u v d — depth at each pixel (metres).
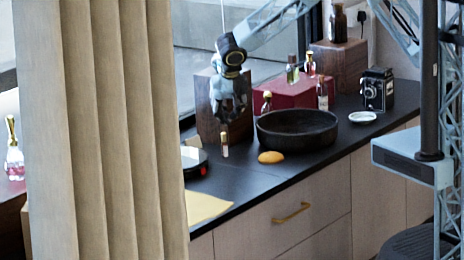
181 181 3.113
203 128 4.193
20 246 3.437
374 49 5.228
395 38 3.628
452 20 3.450
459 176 3.677
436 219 3.674
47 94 2.798
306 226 3.997
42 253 2.939
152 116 3.002
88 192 2.957
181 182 3.114
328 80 4.490
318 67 4.664
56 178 2.861
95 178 2.930
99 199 2.943
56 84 2.784
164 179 3.143
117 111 2.944
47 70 2.779
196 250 3.554
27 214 3.259
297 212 3.871
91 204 2.963
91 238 2.998
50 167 2.856
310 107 4.423
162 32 3.007
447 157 3.639
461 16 3.523
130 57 2.982
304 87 4.415
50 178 2.866
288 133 4.245
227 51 3.684
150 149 3.032
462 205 3.558
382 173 4.335
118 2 2.953
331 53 4.608
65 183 2.859
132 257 3.058
